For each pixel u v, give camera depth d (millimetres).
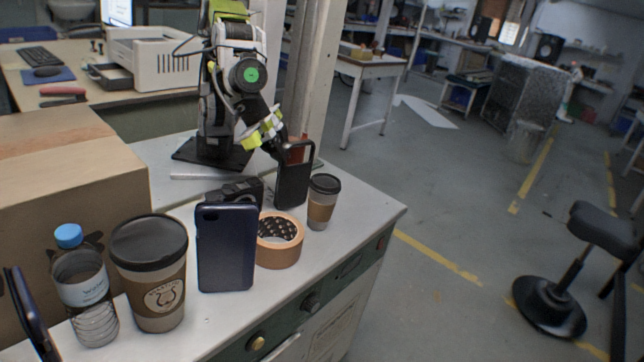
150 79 1168
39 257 343
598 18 6335
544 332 1476
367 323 1390
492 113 4455
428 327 1420
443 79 7056
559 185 3122
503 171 3152
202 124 758
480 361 1298
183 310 445
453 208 2364
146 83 1163
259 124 596
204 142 786
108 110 1097
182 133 949
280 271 565
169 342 414
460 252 1930
